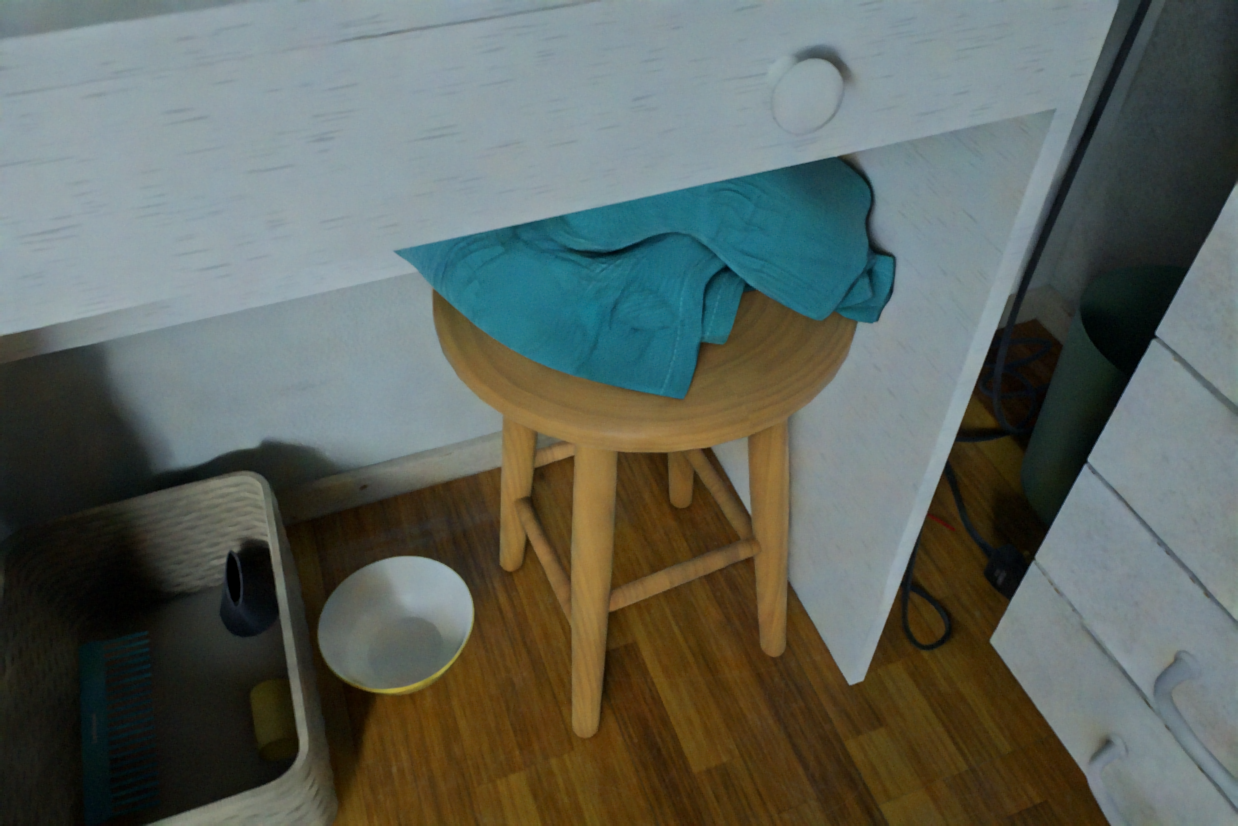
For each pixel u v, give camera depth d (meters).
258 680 0.950
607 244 0.604
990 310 0.597
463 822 0.860
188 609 1.006
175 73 0.329
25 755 0.809
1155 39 1.049
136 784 0.879
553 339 0.617
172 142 0.344
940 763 0.896
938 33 0.431
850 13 0.407
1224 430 0.598
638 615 1.006
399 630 0.980
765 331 0.653
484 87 0.372
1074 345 0.960
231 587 0.996
